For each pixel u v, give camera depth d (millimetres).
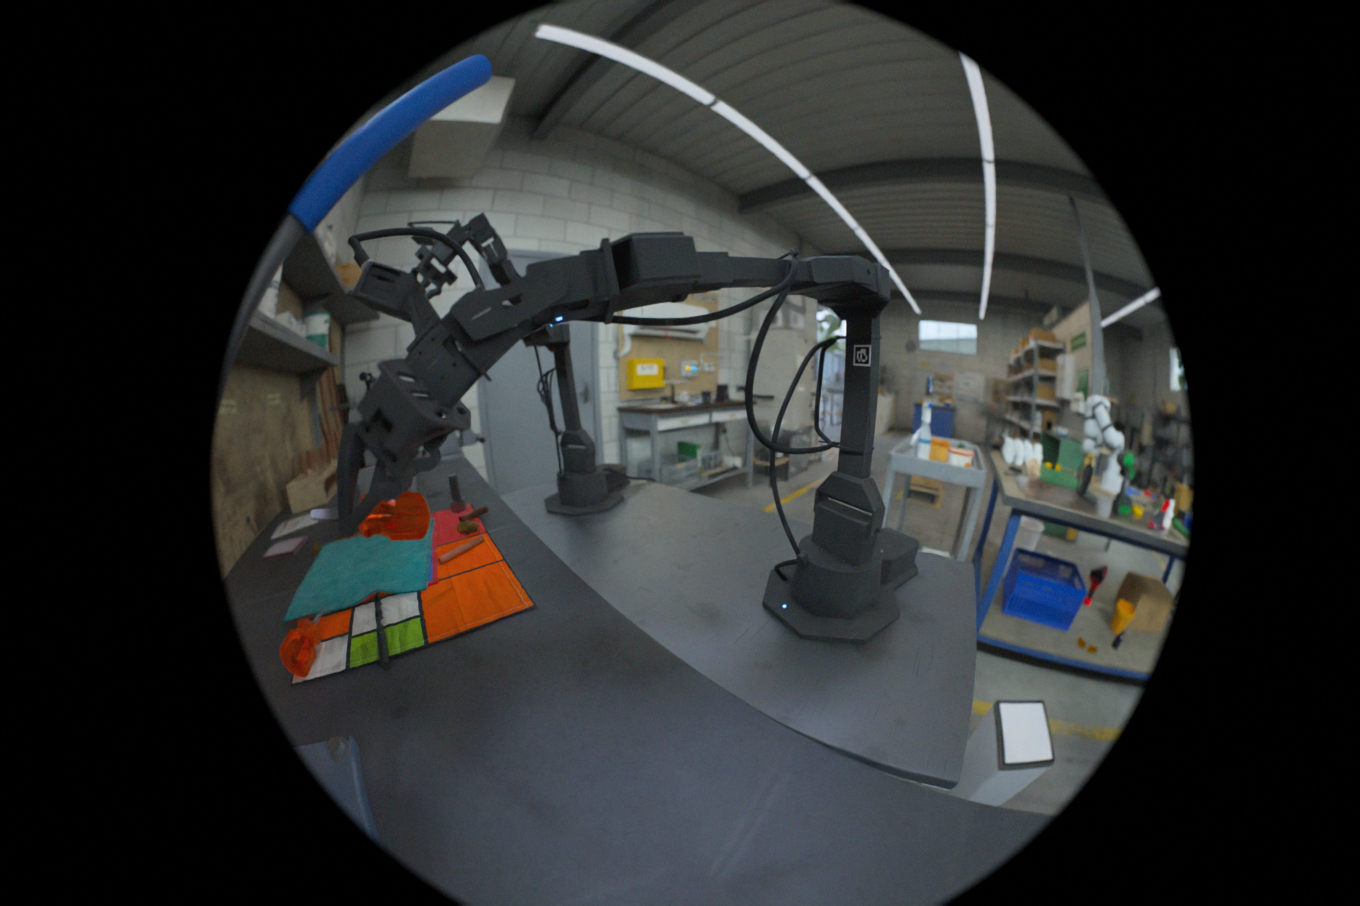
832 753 145
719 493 3299
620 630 264
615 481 947
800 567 437
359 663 150
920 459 1127
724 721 178
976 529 2265
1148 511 477
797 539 653
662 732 169
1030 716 416
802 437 3989
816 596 409
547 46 623
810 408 3791
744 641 388
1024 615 929
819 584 406
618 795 122
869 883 56
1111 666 435
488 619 253
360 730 96
